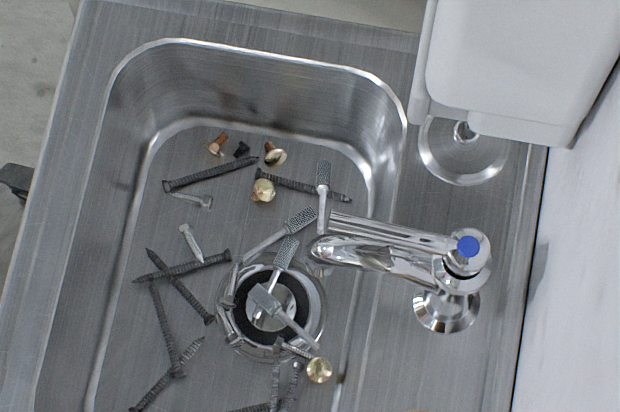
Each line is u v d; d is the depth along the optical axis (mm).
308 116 1058
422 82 752
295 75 999
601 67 648
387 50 979
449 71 686
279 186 1078
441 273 813
